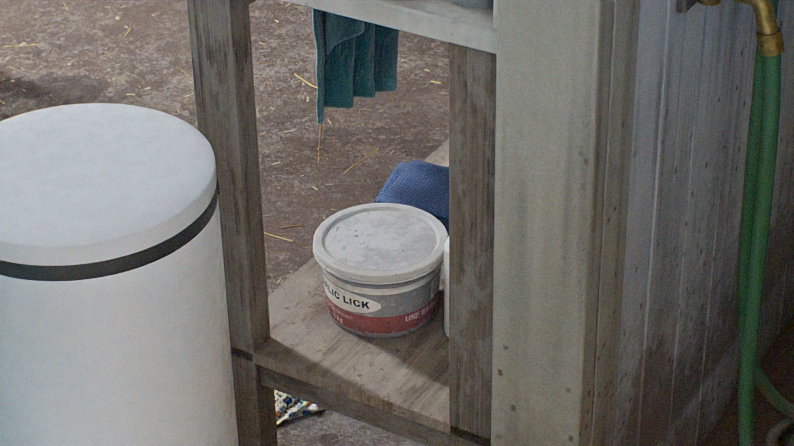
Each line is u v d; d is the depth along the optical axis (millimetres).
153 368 2203
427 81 3861
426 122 3709
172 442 2276
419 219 2695
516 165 2130
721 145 2496
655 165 2278
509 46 2053
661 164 2295
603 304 2227
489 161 2214
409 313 2627
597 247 2160
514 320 2249
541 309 2216
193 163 2213
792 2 2616
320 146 3633
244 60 2386
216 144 2452
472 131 2206
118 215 2112
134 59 3973
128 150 2232
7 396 2221
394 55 3000
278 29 4087
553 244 2157
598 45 1993
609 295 2238
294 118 3733
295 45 4017
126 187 2159
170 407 2248
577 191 2100
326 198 3463
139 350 2179
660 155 2283
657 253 2377
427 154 3598
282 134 3677
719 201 2558
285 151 3618
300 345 2630
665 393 2579
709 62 2356
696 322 2619
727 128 2499
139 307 2148
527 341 2254
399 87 3840
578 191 2100
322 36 2776
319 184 3507
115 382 2188
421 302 2631
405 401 2514
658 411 2572
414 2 2158
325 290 2669
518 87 2074
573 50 2009
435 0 2162
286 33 4069
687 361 2633
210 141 2455
